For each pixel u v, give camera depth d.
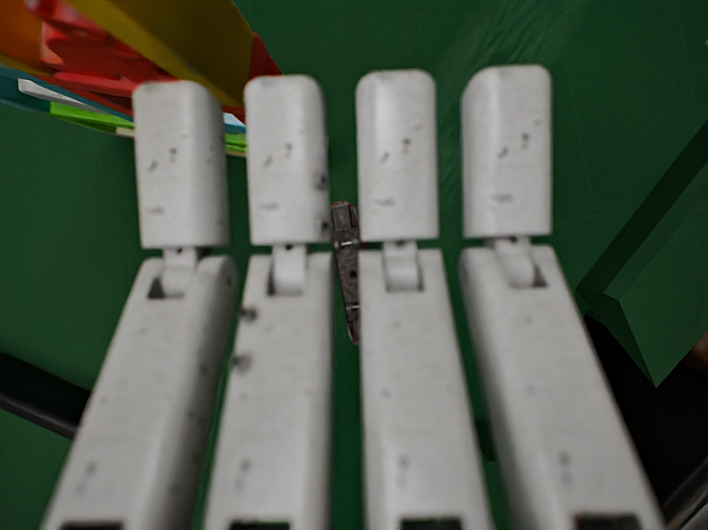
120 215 0.231
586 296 0.197
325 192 0.063
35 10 0.065
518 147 0.059
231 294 0.068
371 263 0.062
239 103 0.095
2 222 0.241
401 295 0.057
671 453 0.189
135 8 0.056
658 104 0.191
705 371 0.192
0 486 0.267
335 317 0.224
